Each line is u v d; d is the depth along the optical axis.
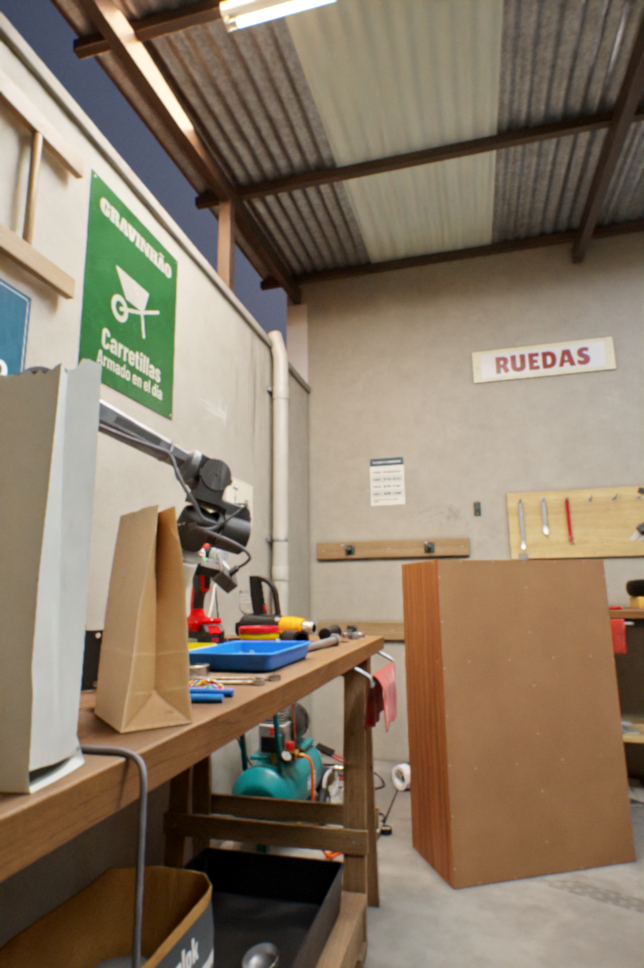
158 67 2.244
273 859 1.537
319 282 3.930
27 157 1.414
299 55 2.207
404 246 3.558
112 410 0.820
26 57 1.407
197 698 0.762
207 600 2.202
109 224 1.727
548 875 1.916
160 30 2.019
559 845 1.946
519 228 3.397
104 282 1.684
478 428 3.457
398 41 2.160
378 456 3.588
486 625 2.035
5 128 1.350
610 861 1.981
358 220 3.270
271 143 2.650
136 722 0.614
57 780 0.450
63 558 0.494
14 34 1.370
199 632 1.403
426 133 2.627
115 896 0.953
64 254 1.525
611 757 2.058
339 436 3.680
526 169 2.887
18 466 0.474
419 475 3.498
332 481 3.636
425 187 2.983
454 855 1.852
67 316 1.521
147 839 1.723
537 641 2.073
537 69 2.300
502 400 3.451
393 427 3.597
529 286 3.539
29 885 1.277
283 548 2.862
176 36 2.106
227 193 2.775
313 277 3.811
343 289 3.869
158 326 1.969
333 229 3.359
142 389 1.846
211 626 1.405
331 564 3.537
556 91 2.406
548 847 1.935
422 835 2.066
